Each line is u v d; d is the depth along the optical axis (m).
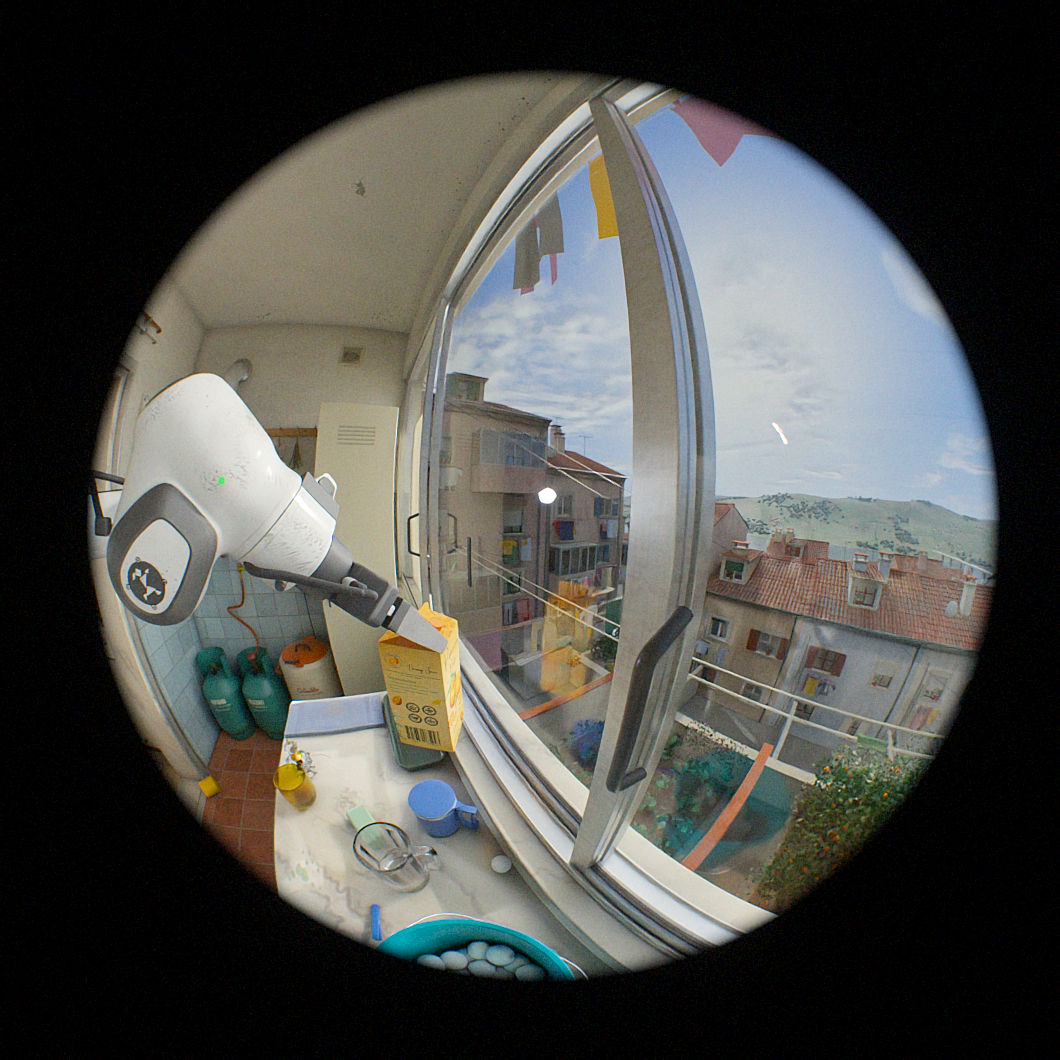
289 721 0.441
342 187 0.323
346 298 0.970
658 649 0.117
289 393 1.106
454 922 0.082
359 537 1.124
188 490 0.080
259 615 1.092
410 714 0.313
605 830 0.172
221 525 0.105
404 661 0.300
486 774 0.400
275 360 1.002
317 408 1.228
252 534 0.124
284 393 1.086
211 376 0.081
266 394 1.017
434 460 0.850
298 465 1.136
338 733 0.482
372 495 1.144
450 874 0.212
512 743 0.443
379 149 0.226
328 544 0.192
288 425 1.139
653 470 0.153
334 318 1.109
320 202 0.342
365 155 0.229
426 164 0.347
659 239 0.126
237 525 0.115
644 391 0.153
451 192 0.496
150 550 0.054
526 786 0.369
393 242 0.688
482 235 0.497
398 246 0.719
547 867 0.211
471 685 0.624
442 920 0.082
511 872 0.233
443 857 0.245
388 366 1.433
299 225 0.397
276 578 0.138
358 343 1.291
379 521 1.174
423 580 0.865
